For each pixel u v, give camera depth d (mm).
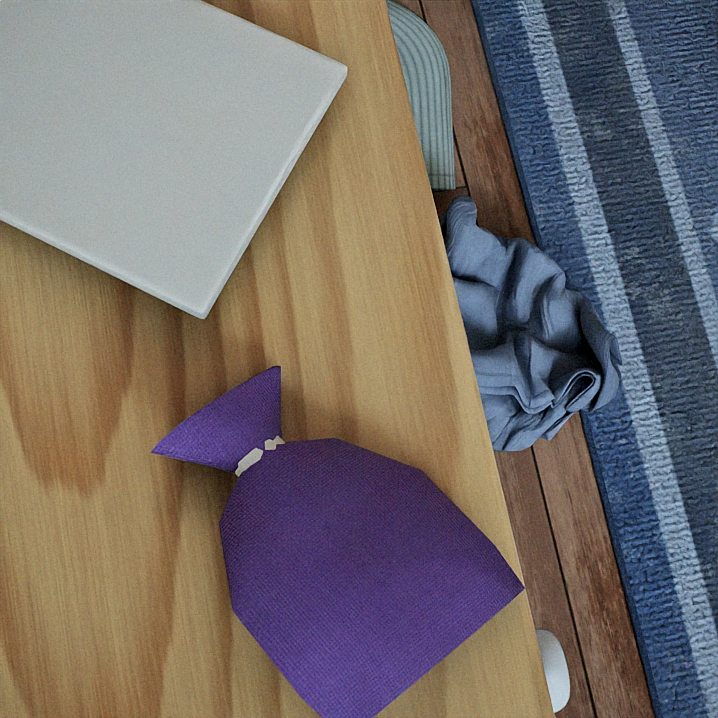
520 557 1251
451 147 1378
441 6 1437
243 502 369
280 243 414
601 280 1334
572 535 1259
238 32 421
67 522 385
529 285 1279
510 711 371
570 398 1235
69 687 370
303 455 376
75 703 369
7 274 409
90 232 399
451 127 1385
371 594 357
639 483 1270
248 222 401
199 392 399
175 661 374
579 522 1263
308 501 368
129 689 371
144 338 403
